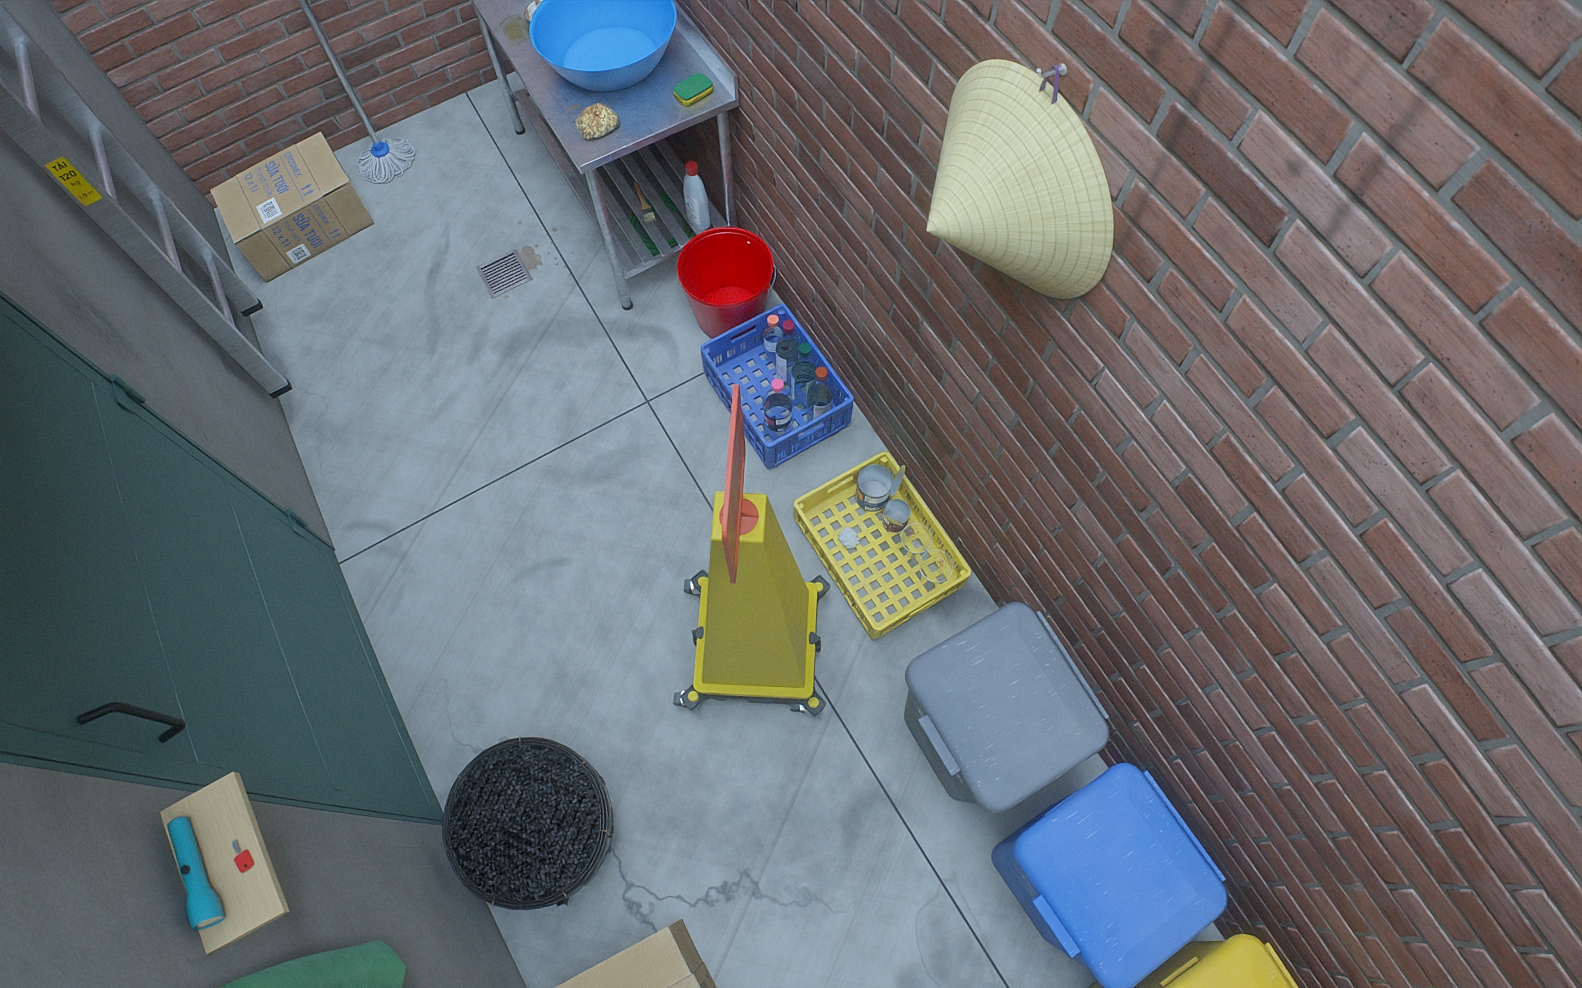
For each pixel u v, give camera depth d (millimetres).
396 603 2573
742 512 1562
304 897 1405
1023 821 2347
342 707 2047
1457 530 1005
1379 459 1067
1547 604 927
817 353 2727
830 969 2197
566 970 2187
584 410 2831
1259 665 1520
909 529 2681
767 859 2306
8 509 1160
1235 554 1439
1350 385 1056
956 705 1934
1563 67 671
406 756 2297
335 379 2873
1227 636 1575
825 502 2700
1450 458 969
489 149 3272
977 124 1368
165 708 1312
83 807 1007
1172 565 1636
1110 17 1112
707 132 2820
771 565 1670
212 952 1090
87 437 1484
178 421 1924
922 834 2334
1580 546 859
